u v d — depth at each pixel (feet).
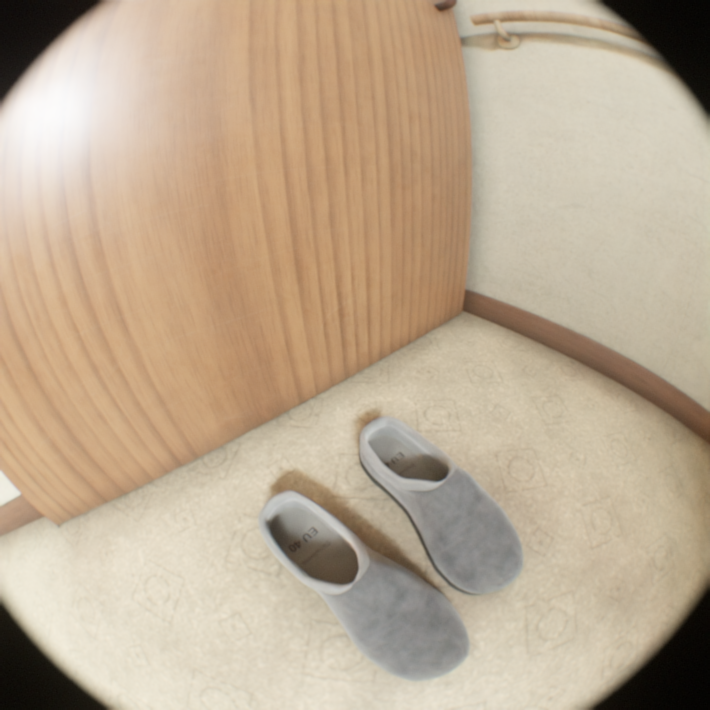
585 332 1.411
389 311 1.539
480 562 0.549
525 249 1.584
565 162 1.028
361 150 0.978
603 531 0.560
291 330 1.164
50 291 0.446
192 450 1.044
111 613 0.341
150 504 0.849
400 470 0.991
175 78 0.399
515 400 1.292
